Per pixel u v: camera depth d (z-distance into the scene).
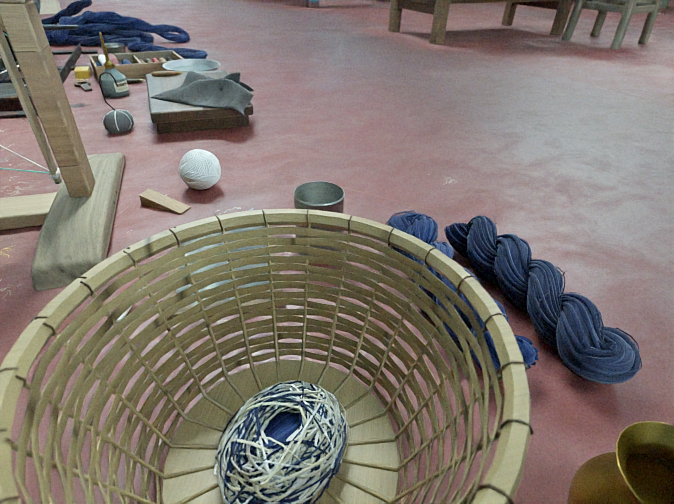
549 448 0.422
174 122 1.078
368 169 0.948
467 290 0.360
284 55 1.923
